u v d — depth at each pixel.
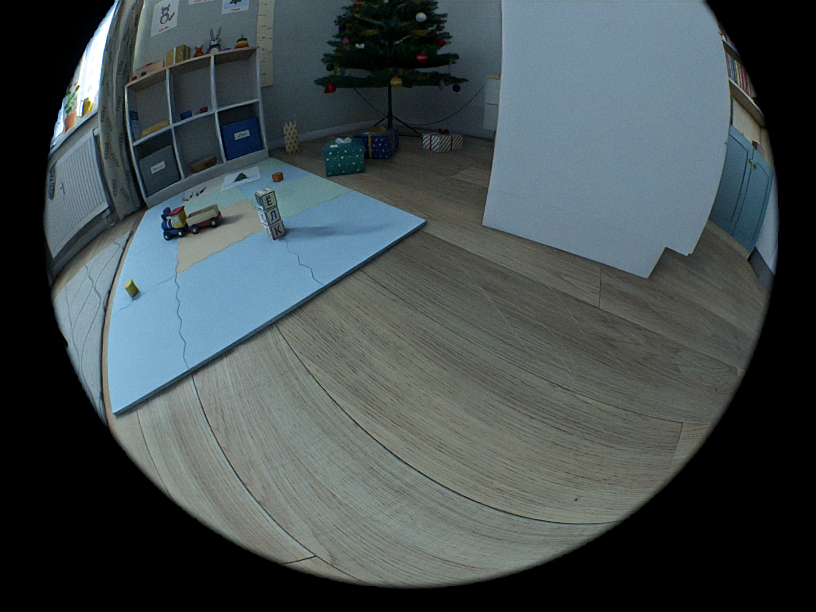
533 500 0.077
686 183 0.220
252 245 0.464
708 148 0.147
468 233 0.540
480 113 1.685
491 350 0.279
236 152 1.070
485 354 0.275
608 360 0.220
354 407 0.209
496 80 1.131
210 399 0.160
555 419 0.170
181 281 0.327
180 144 0.879
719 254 0.325
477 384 0.236
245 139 1.087
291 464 0.124
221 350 0.230
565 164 0.394
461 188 0.782
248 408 0.173
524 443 0.153
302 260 0.430
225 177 0.949
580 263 0.428
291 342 0.280
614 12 0.170
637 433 0.089
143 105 0.535
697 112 0.140
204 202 0.686
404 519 0.080
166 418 0.087
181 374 0.164
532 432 0.164
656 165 0.264
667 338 0.199
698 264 0.332
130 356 0.120
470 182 0.836
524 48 0.329
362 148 0.861
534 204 0.472
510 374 0.243
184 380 0.163
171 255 0.393
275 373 0.231
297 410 0.192
